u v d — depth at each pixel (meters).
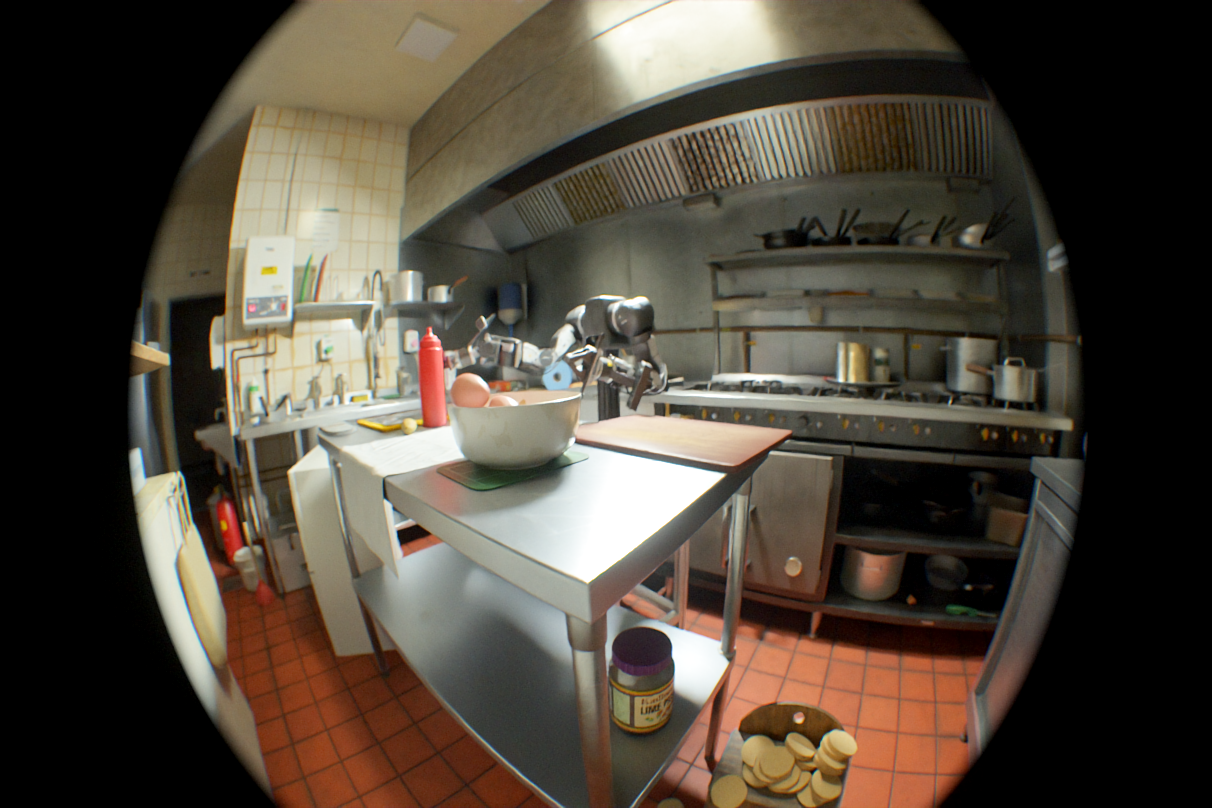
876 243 1.471
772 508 1.367
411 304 2.473
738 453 0.613
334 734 0.804
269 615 1.285
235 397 1.605
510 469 0.613
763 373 2.223
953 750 0.541
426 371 1.032
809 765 0.496
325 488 1.168
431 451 0.758
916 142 1.248
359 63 1.491
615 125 2.179
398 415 1.240
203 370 3.593
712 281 2.144
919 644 1.062
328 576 1.177
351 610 1.227
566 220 2.887
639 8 1.140
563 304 3.147
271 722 0.718
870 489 1.432
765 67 0.943
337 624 1.192
